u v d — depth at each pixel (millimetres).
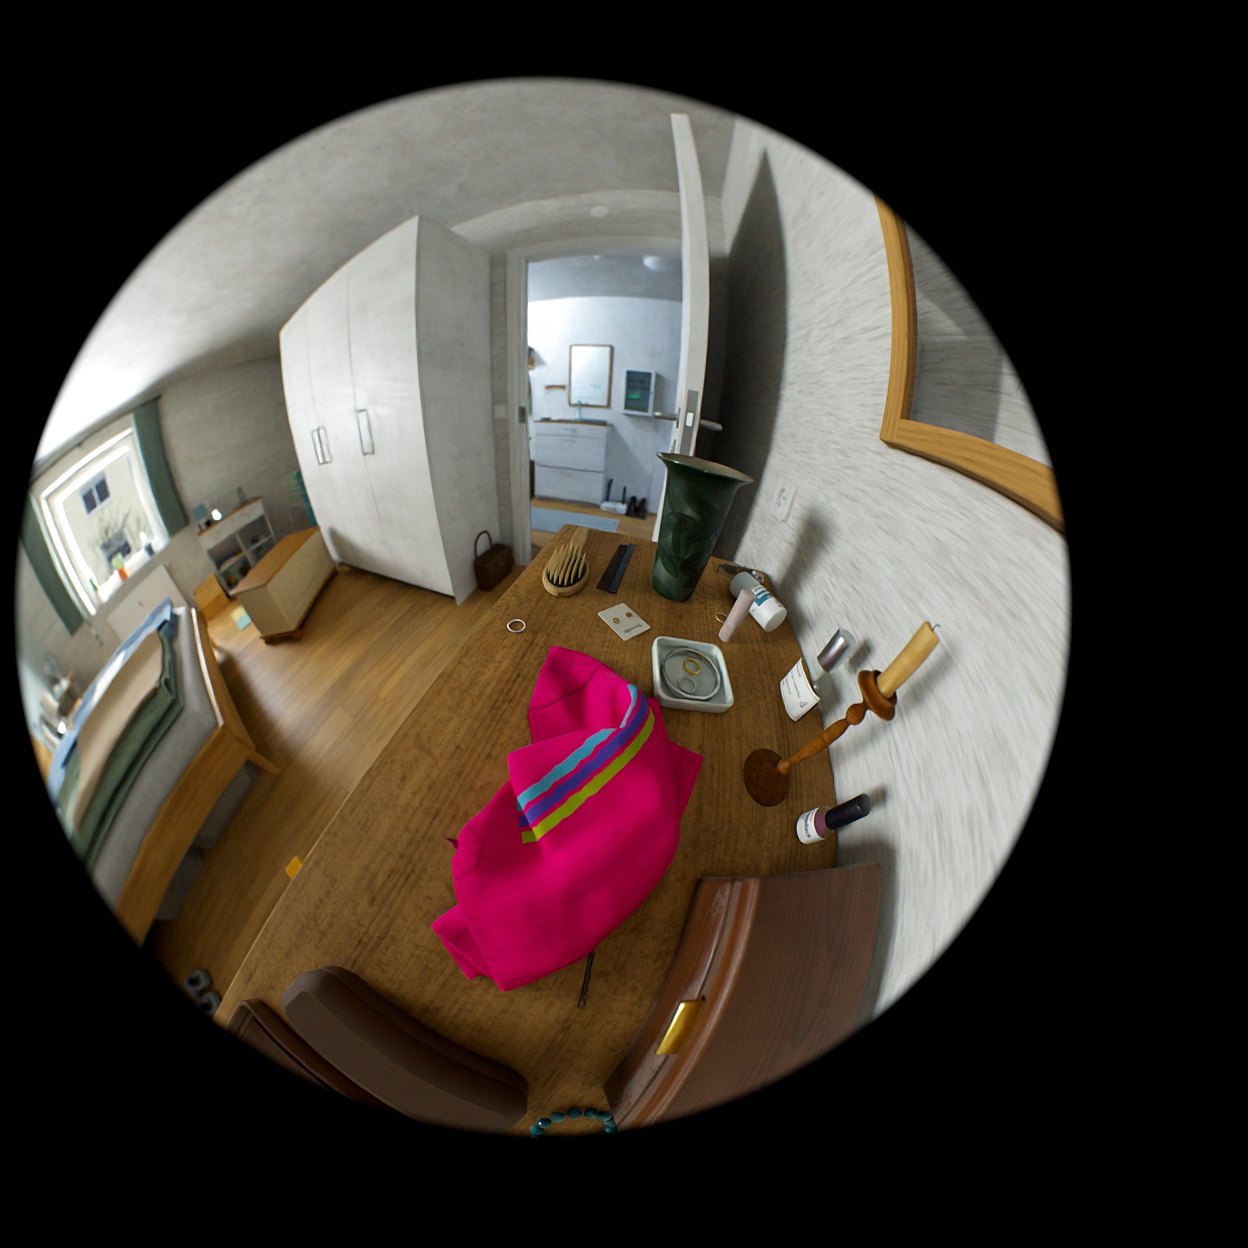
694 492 254
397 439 1010
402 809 158
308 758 790
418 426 937
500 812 157
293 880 83
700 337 308
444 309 689
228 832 379
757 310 323
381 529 1434
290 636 1337
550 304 1765
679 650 275
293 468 2181
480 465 1398
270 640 1260
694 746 201
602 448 2465
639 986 53
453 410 1047
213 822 346
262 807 549
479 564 1574
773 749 183
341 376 851
